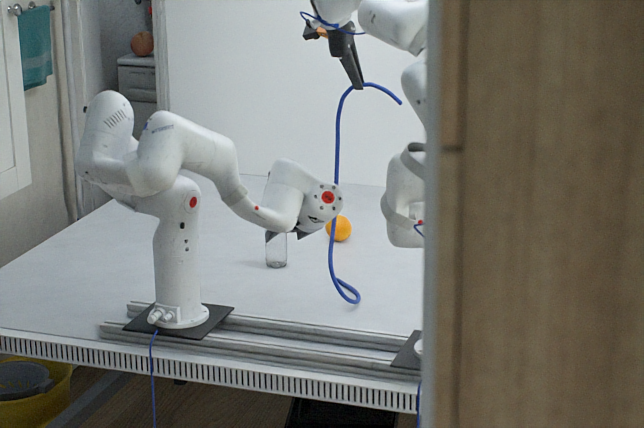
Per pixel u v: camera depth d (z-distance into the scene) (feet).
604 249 3.096
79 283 9.889
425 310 4.684
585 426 3.254
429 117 4.453
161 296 8.749
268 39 12.112
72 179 13.522
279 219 7.847
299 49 12.038
